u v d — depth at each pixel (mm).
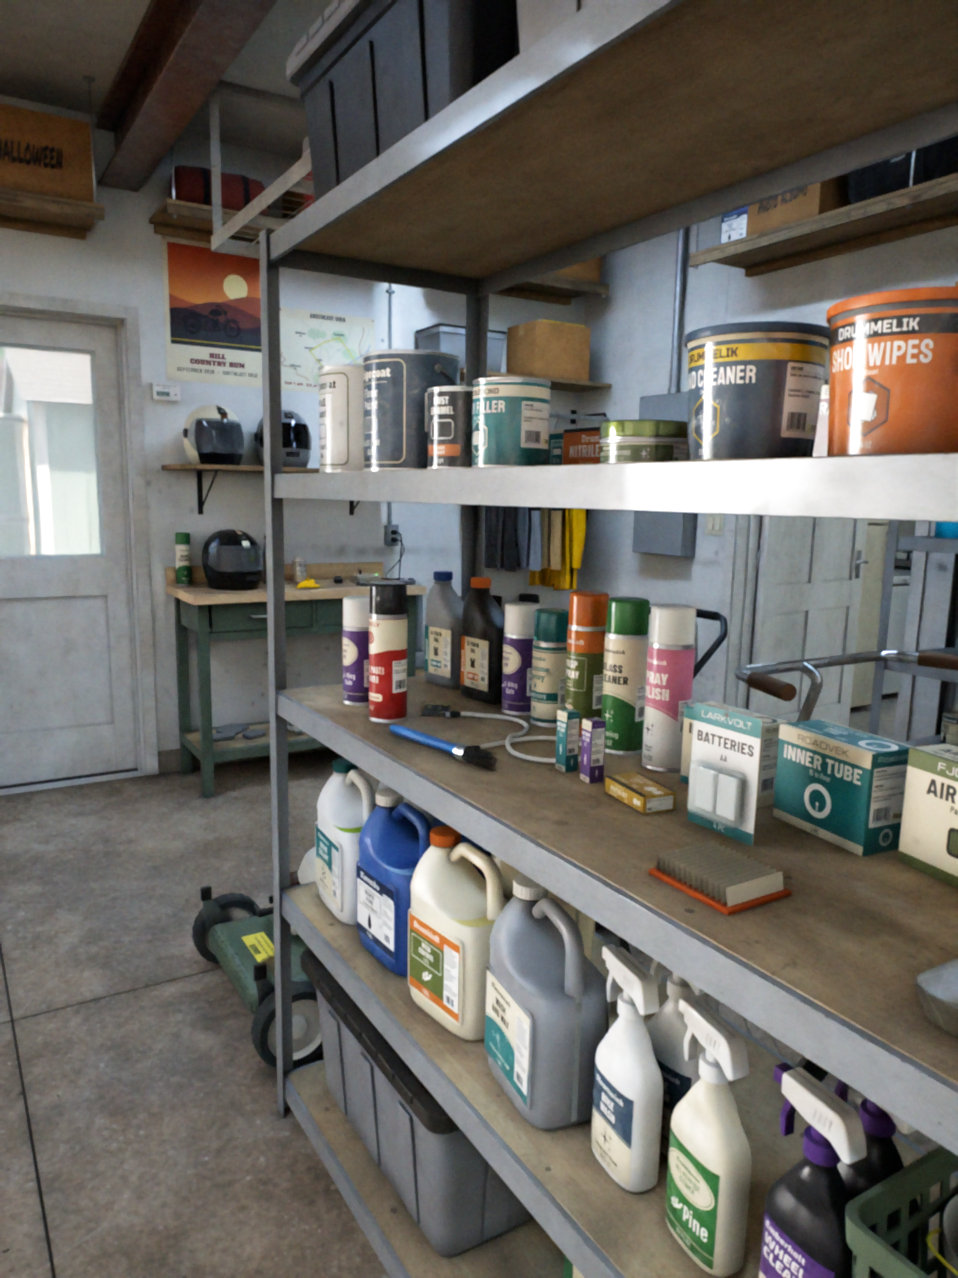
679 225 1376
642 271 4663
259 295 4140
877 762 986
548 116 1063
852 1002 709
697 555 4476
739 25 852
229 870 3176
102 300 3808
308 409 4347
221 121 3725
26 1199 1692
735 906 859
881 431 698
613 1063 1071
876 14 828
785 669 1718
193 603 3714
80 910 2854
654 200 1356
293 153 4062
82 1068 2077
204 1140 1855
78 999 2357
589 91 996
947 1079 618
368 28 1324
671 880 916
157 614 4129
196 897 2961
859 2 809
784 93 992
